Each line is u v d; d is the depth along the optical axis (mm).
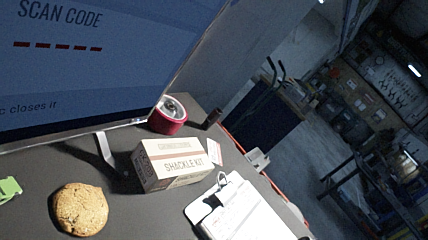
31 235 230
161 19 261
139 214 353
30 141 251
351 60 8826
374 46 8272
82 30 196
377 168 5720
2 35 142
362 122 8839
